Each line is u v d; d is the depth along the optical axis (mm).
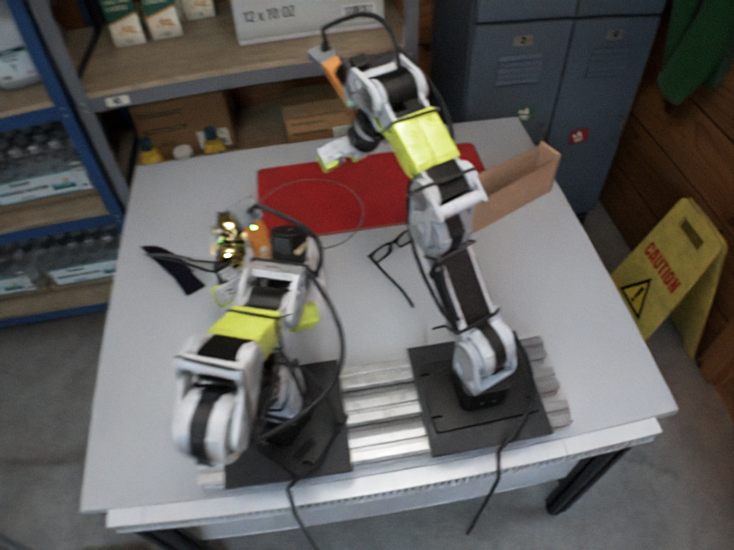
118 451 884
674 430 1616
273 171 1341
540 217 1210
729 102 1432
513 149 1372
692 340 1714
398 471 856
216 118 1644
